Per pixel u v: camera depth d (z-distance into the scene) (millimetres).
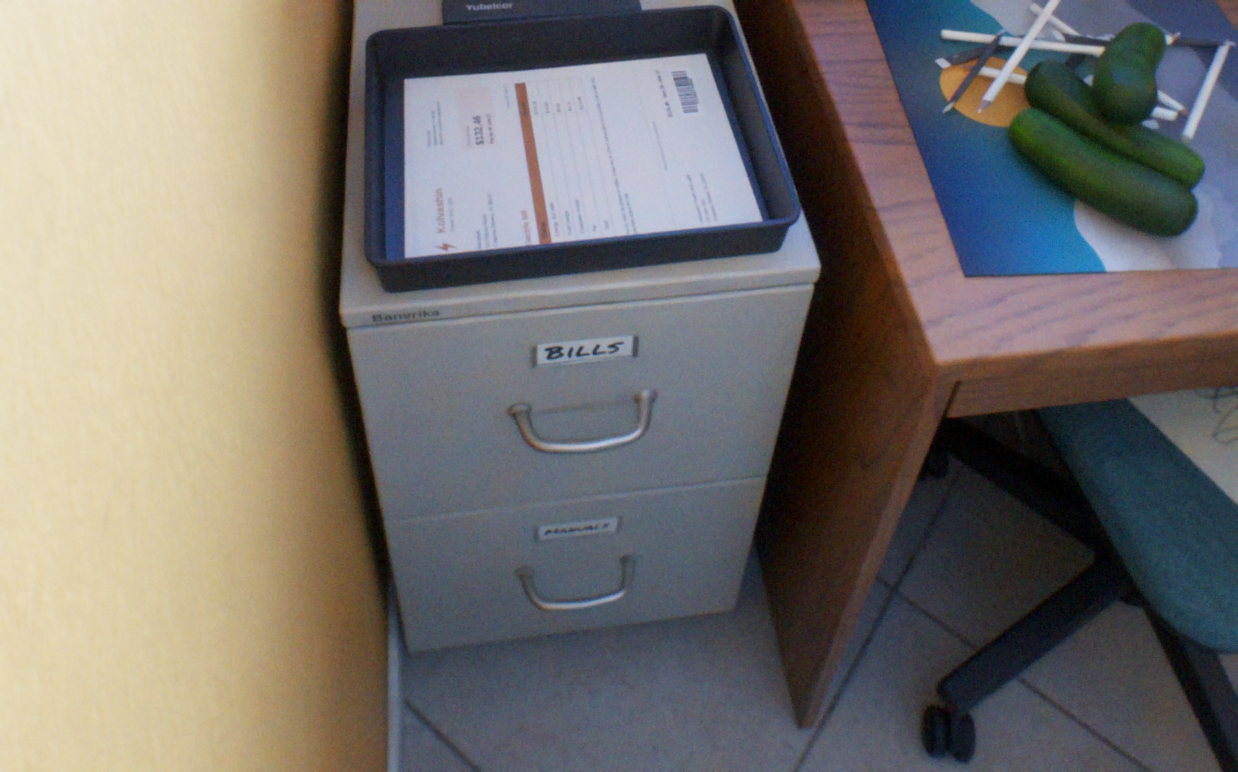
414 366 933
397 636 1269
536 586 1223
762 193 970
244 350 604
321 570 822
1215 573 965
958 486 1507
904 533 1458
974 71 985
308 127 896
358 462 1094
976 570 1426
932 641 1361
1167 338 811
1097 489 1033
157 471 433
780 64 1187
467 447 1024
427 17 1133
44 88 342
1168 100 969
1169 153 887
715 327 955
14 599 298
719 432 1067
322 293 917
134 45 437
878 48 1031
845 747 1274
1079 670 1342
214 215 554
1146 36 945
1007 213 889
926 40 1039
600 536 1169
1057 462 1537
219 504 528
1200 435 1060
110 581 373
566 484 1091
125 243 411
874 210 892
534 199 956
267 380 663
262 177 687
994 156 934
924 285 837
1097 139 910
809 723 1274
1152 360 855
